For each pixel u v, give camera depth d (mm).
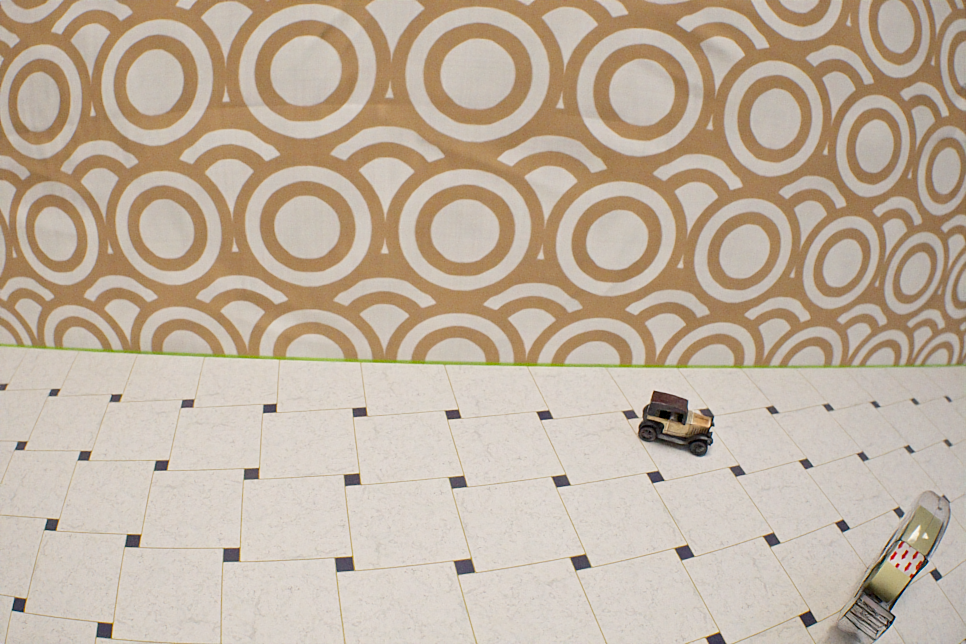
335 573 274
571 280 407
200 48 299
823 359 468
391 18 305
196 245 368
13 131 300
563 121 347
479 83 331
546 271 402
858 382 458
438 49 318
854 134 357
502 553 296
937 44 313
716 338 444
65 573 236
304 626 245
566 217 382
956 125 351
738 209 386
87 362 391
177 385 383
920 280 432
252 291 391
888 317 451
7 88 282
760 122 352
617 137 355
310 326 409
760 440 386
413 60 320
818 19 311
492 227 382
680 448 375
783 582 280
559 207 378
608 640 252
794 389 442
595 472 353
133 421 345
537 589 278
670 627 258
